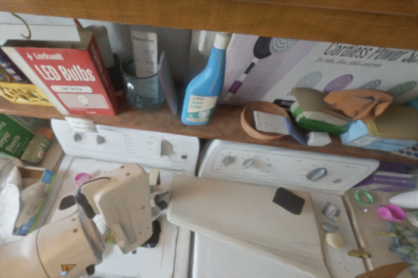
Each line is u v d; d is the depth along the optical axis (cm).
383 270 50.4
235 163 56.3
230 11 13.2
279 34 14.2
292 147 44.1
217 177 62.0
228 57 35.8
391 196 60.8
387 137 36.3
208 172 61.7
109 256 50.6
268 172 57.5
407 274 50.0
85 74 33.9
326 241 53.0
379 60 32.5
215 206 56.4
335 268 50.4
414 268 49.2
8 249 14.8
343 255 52.0
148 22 14.7
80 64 31.8
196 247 52.5
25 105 47.6
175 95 46.0
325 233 54.2
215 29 14.5
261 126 39.9
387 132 36.7
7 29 26.7
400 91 38.0
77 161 64.9
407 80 35.4
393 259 51.7
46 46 33.0
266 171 57.3
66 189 59.8
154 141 55.0
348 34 13.5
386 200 60.1
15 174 53.9
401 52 30.8
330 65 34.6
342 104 36.2
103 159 65.8
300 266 48.5
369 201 59.9
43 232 16.0
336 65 34.5
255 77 39.4
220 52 27.2
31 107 47.3
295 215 55.7
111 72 42.7
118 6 13.9
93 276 50.4
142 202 20.0
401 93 38.4
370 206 59.1
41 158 63.1
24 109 46.9
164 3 13.3
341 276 49.5
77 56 30.3
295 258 49.9
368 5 11.1
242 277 49.0
